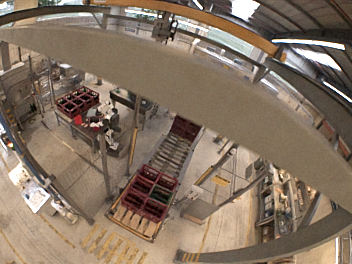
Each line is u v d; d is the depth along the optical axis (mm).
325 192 267
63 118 3541
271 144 295
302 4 1448
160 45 322
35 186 1789
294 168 294
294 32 3237
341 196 229
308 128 241
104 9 4095
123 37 310
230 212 3458
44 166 2900
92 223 2423
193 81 298
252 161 5371
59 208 1616
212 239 2785
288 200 3075
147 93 362
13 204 1806
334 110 748
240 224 3200
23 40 470
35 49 460
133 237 2483
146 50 298
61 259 1556
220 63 6887
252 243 2754
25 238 1448
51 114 4234
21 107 3203
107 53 339
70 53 388
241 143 330
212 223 3126
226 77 265
